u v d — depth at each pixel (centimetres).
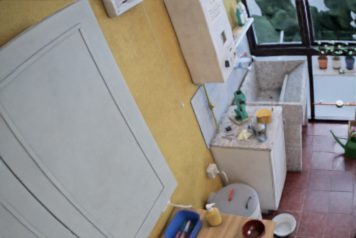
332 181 223.3
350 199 199.3
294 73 251.2
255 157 180.9
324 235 184.3
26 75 45.3
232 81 229.5
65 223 53.7
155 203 84.8
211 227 136.2
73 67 56.1
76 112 57.7
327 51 233.1
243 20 228.0
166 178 90.7
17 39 42.3
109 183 67.2
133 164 75.7
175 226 138.5
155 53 135.0
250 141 181.0
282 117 214.2
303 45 245.1
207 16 136.7
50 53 50.1
